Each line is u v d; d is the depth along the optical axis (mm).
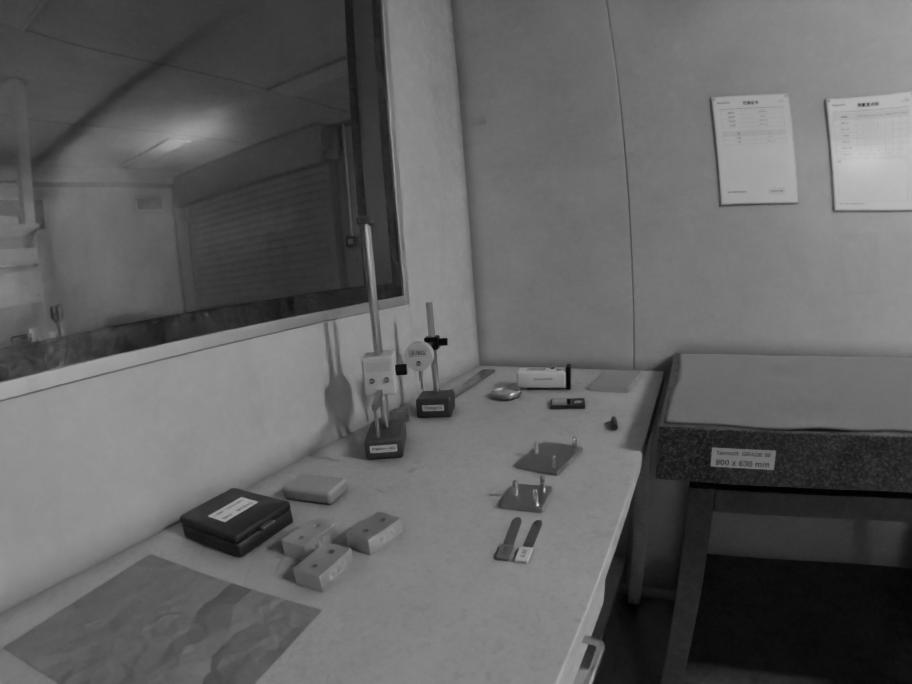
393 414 1063
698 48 1123
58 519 504
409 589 508
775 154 1096
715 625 1045
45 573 481
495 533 611
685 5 1105
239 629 439
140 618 443
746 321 1230
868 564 1148
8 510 449
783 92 1047
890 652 830
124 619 438
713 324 1275
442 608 472
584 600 462
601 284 1404
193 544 606
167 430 663
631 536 1510
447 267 1431
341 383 1024
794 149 1071
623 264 1362
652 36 1172
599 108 1294
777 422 735
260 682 369
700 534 828
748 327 1230
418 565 553
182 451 686
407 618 460
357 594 502
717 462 755
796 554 1256
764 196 1136
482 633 430
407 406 1215
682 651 883
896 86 913
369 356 914
